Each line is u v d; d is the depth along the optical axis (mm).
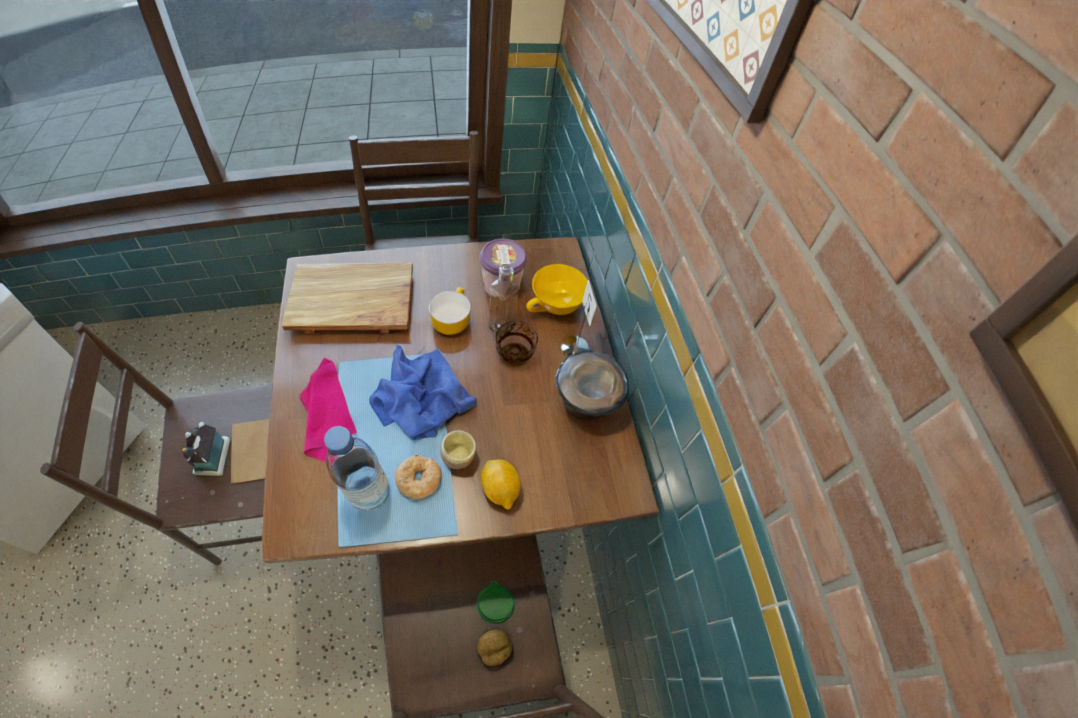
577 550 1719
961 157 345
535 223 2086
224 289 2035
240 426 1366
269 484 1007
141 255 1783
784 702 632
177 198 1708
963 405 375
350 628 1514
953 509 384
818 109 500
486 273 1259
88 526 1567
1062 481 270
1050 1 241
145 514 1136
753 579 718
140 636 1403
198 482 1269
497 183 1848
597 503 1050
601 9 1082
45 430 1327
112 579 1485
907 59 375
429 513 1005
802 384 589
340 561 1627
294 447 1056
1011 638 318
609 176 1168
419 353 1211
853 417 507
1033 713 287
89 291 1865
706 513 857
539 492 1053
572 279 1316
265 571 1578
